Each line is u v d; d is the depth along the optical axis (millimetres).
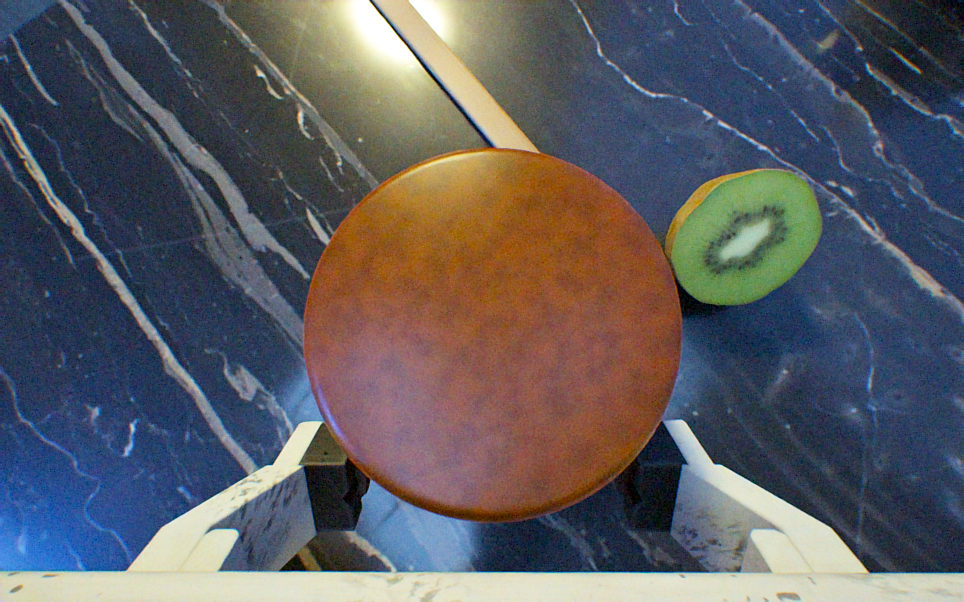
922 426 201
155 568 70
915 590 57
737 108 237
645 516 97
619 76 245
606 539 201
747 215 185
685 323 217
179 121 258
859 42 239
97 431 226
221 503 82
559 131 241
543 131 241
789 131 232
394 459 72
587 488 70
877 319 211
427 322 76
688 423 208
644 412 71
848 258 218
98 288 241
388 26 261
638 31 249
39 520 219
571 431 71
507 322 75
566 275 76
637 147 236
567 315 75
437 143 244
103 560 213
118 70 267
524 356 74
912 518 194
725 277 195
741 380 210
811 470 201
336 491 96
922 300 212
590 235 77
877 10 242
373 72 256
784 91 237
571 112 243
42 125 263
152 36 271
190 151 253
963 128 227
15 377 234
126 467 221
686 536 94
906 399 204
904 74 234
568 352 74
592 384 73
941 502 195
